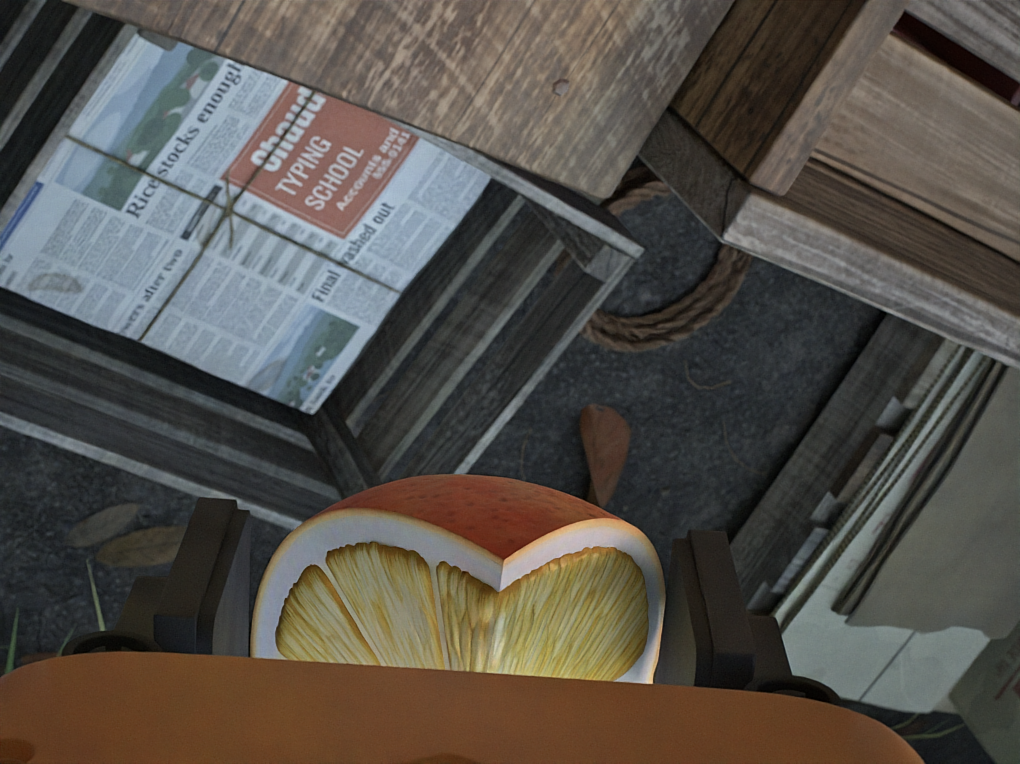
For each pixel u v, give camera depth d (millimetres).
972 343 671
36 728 177
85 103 1203
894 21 566
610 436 1915
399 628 243
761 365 1938
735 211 590
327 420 1635
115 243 1446
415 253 1560
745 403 1965
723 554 248
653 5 591
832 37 567
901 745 180
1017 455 1920
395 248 1550
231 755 173
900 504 1940
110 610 1820
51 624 1803
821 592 1987
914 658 2141
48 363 1443
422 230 1547
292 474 1573
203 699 183
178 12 533
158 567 1808
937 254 682
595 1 582
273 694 184
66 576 1772
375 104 578
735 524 2082
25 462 1671
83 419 1403
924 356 1874
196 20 537
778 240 602
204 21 538
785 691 219
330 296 1558
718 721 182
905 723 2420
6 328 1573
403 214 1530
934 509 1920
